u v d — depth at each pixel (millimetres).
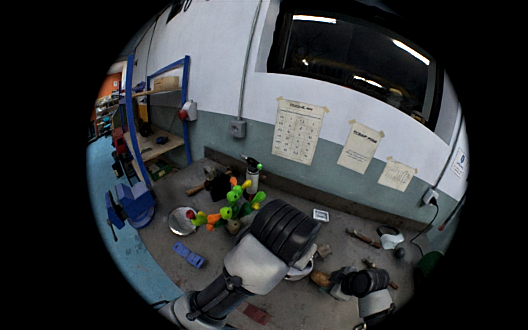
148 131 801
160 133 935
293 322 170
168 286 489
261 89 549
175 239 327
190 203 494
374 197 542
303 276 298
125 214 238
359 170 527
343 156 534
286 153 637
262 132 641
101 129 1887
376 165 484
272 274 101
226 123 703
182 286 196
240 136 646
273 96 544
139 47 810
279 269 105
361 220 563
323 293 259
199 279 241
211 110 707
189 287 204
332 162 567
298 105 521
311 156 594
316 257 387
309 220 135
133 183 1274
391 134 406
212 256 327
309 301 236
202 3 347
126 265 359
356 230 505
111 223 164
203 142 851
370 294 111
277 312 201
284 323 167
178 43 568
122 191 235
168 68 682
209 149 801
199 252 323
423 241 360
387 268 298
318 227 129
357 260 364
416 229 441
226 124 706
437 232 369
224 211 298
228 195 329
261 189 682
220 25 436
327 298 240
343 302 217
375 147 458
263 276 97
